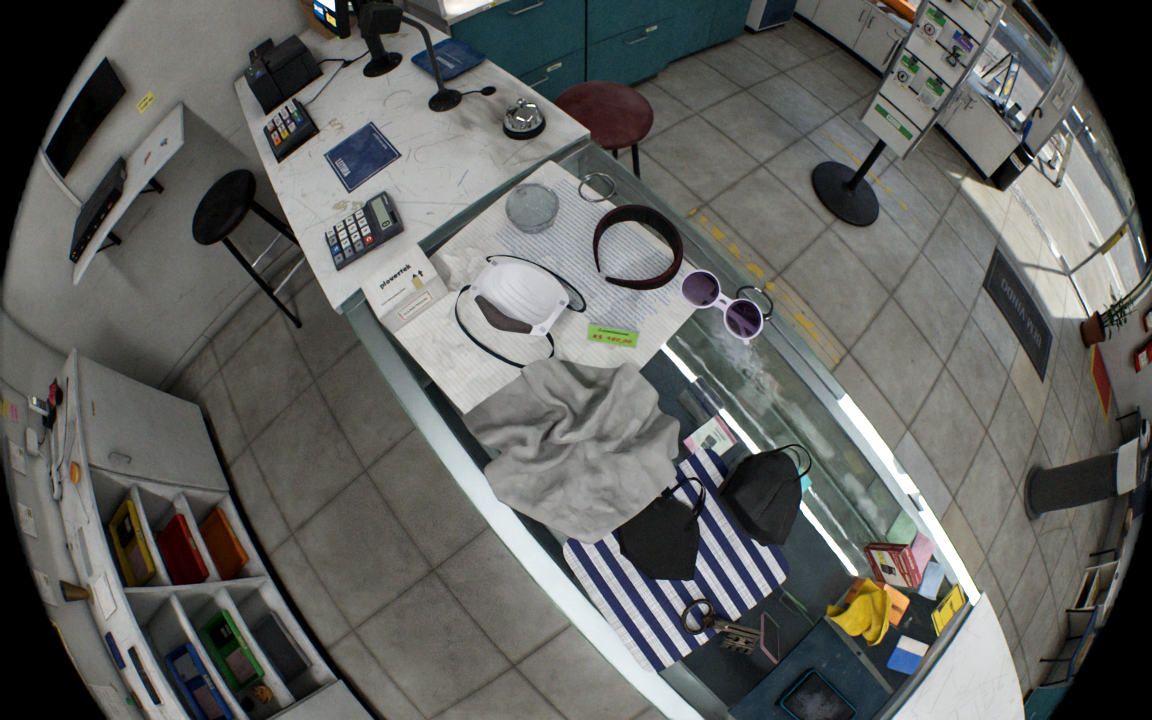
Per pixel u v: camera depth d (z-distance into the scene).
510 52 1.356
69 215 0.613
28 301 0.526
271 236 1.606
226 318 1.692
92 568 0.534
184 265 1.299
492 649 1.343
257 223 1.493
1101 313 1.767
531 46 1.389
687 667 0.896
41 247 0.513
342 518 1.470
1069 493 1.061
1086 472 0.952
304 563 1.412
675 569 0.547
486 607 1.389
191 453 1.264
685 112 2.024
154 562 0.799
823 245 1.794
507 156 0.756
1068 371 1.612
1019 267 1.822
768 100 2.084
